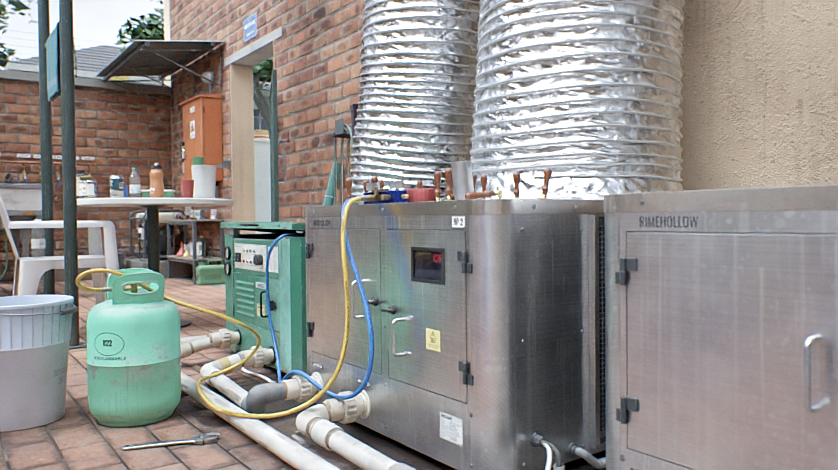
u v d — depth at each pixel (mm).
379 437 1865
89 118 7480
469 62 2871
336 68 4708
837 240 929
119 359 1956
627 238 1211
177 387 2082
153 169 3548
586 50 1959
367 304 1727
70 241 3228
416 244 1670
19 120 7082
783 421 994
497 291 1477
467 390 1521
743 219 1038
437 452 1617
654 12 1996
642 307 1188
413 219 1680
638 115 1972
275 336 2626
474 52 2878
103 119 7565
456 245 1541
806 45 2175
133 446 1788
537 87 2007
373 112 2927
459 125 2883
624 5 1959
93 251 3914
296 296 2504
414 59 2821
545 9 2004
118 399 1958
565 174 1965
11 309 1923
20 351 1947
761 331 1018
